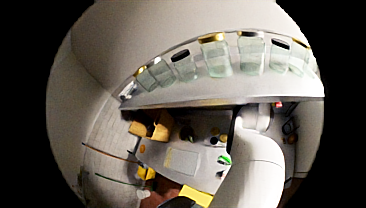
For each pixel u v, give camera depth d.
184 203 0.075
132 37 0.260
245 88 0.151
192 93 0.221
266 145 0.076
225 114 0.628
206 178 0.420
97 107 0.780
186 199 0.088
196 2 0.112
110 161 0.816
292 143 0.175
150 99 0.318
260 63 0.164
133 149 1.288
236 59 0.226
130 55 0.365
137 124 0.864
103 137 0.820
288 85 0.084
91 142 0.610
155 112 0.858
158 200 0.937
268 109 0.183
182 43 0.277
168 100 0.252
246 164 0.071
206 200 0.293
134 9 0.122
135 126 0.838
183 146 0.651
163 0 0.107
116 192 0.617
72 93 0.361
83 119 0.547
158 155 0.694
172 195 0.970
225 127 0.578
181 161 0.576
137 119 0.874
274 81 0.114
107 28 0.167
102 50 0.306
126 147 1.166
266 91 0.119
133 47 0.316
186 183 0.446
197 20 0.180
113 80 0.633
